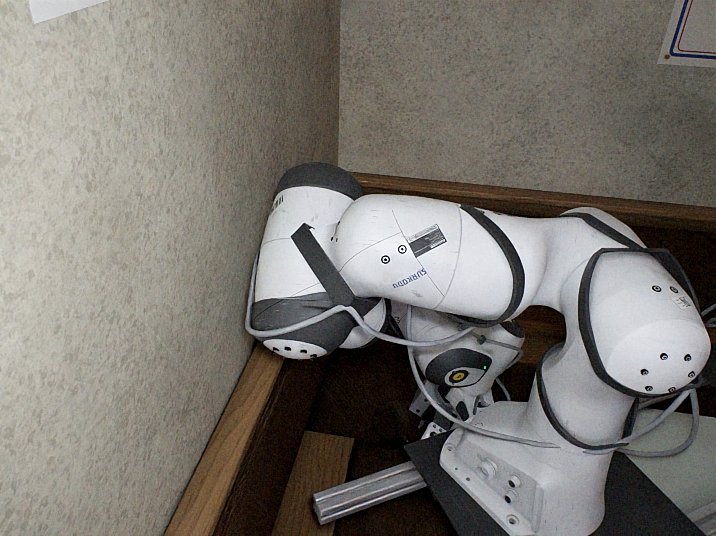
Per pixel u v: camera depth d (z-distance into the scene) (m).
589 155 1.369
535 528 0.761
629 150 1.348
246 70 0.766
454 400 1.027
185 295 0.659
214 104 0.677
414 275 0.563
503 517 0.782
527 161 1.401
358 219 0.565
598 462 0.717
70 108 0.424
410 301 0.592
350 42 1.329
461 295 0.575
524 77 1.305
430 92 1.356
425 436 0.991
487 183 1.447
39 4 0.379
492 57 1.295
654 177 1.370
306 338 0.600
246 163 0.808
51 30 0.395
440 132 1.401
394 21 1.291
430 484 0.832
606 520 0.793
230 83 0.717
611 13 1.212
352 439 1.314
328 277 0.592
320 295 0.595
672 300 0.548
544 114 1.338
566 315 0.634
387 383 1.463
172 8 0.554
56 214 0.422
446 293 0.574
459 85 1.337
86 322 0.475
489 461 0.794
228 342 0.822
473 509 0.801
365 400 1.417
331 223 0.631
